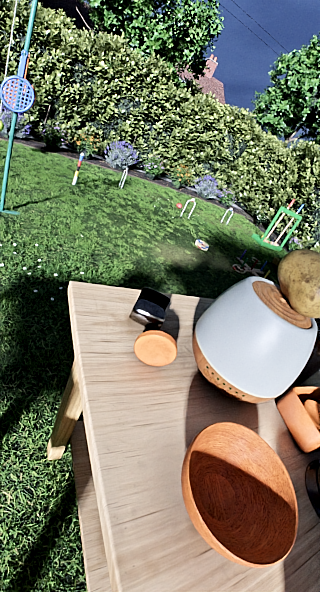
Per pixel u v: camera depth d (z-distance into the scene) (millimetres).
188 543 191
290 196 5043
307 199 4647
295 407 336
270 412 357
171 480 232
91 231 1976
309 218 4583
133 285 1606
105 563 432
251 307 301
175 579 168
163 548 182
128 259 1801
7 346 921
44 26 3096
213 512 212
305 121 13219
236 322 306
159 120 4592
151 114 4340
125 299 447
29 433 713
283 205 5172
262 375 291
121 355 344
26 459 653
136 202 3012
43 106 3774
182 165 5240
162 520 200
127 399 292
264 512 212
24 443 685
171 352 329
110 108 4123
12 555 480
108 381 302
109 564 170
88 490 531
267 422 339
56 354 990
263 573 188
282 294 349
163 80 4016
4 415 723
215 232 3370
